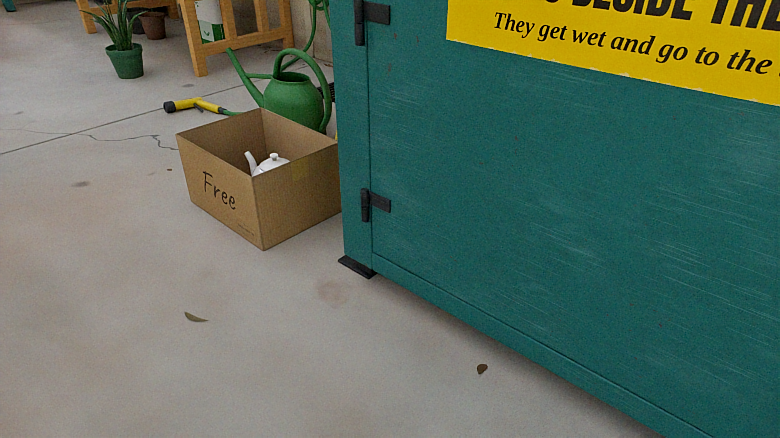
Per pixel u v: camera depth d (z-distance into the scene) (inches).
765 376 26.17
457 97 31.65
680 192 25.28
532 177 30.37
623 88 25.11
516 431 34.53
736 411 27.90
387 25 33.05
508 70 28.70
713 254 25.43
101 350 40.61
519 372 38.54
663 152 25.06
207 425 35.04
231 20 94.98
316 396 36.85
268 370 38.80
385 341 41.10
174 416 35.65
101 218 56.00
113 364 39.45
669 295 27.73
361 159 39.83
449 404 36.25
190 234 53.44
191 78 93.81
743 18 21.11
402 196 38.41
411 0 31.12
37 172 64.57
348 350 40.35
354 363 39.28
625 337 30.53
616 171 26.93
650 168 25.75
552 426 34.84
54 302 45.17
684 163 24.65
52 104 83.20
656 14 23.00
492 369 38.77
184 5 88.08
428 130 34.22
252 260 49.79
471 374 38.39
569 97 27.02
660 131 24.78
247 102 84.09
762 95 21.68
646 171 25.94
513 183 31.42
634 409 32.17
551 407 36.06
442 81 31.92
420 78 32.96
